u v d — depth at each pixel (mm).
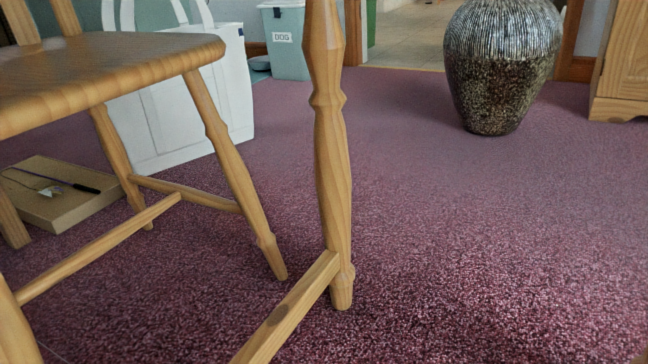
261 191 1081
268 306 727
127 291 787
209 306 738
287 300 556
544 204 934
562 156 1125
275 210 996
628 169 1039
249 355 483
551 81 1689
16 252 924
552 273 744
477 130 1262
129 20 1028
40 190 1082
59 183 1139
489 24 1063
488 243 831
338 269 646
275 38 1906
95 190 1051
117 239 664
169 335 687
